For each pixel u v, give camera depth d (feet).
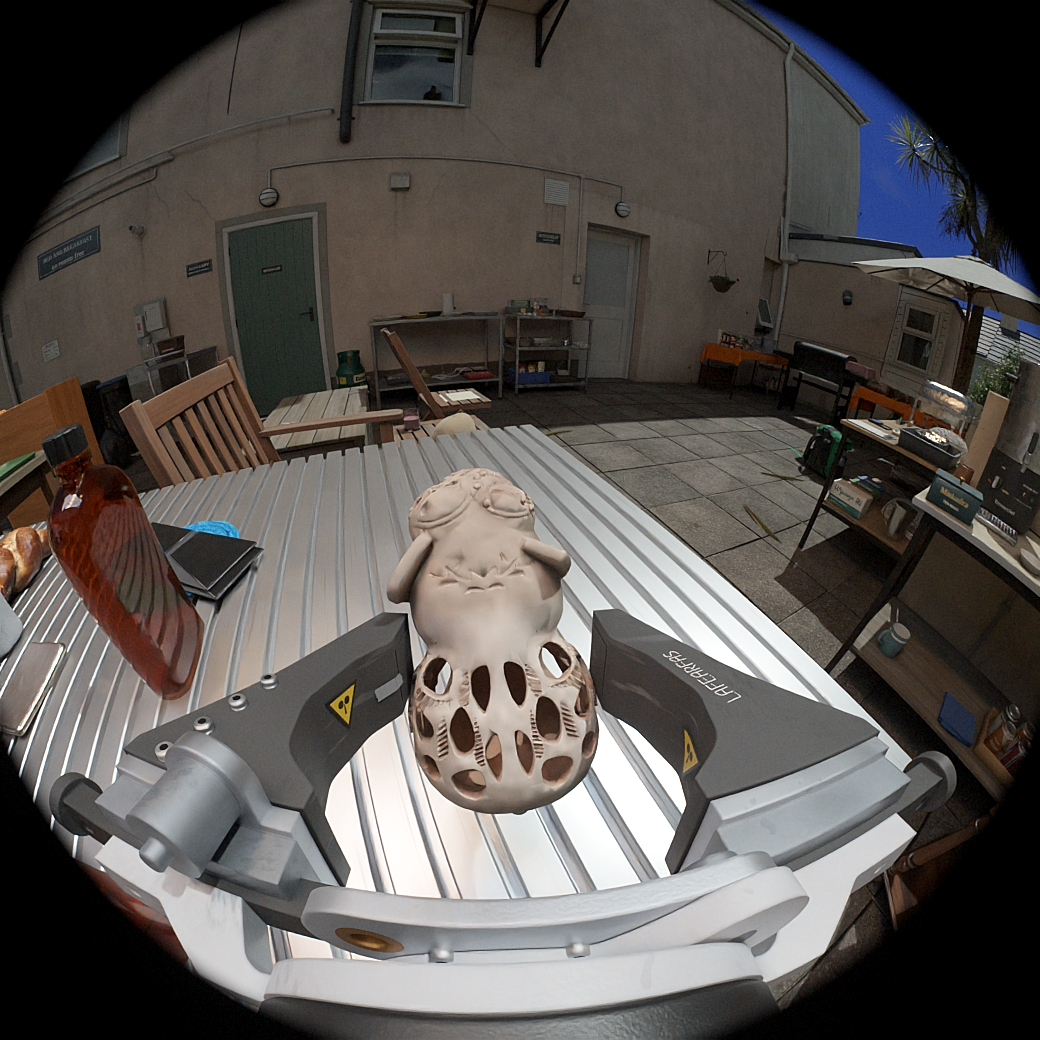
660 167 11.095
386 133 7.924
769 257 14.929
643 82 8.650
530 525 0.386
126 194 5.219
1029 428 1.317
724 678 0.242
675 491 7.159
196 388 2.521
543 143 9.590
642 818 0.560
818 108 9.990
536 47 7.082
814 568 5.060
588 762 0.316
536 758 0.288
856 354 13.193
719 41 7.409
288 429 3.738
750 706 0.204
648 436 9.868
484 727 0.293
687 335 15.882
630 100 9.101
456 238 10.761
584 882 0.483
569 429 10.013
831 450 7.871
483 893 0.442
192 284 8.108
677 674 0.256
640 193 11.588
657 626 1.002
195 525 1.312
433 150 8.764
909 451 3.484
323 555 1.222
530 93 8.294
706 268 14.283
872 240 10.011
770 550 5.490
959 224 6.994
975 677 2.089
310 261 9.471
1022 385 1.331
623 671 0.314
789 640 0.923
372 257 10.170
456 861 0.491
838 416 12.355
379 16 4.998
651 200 11.864
